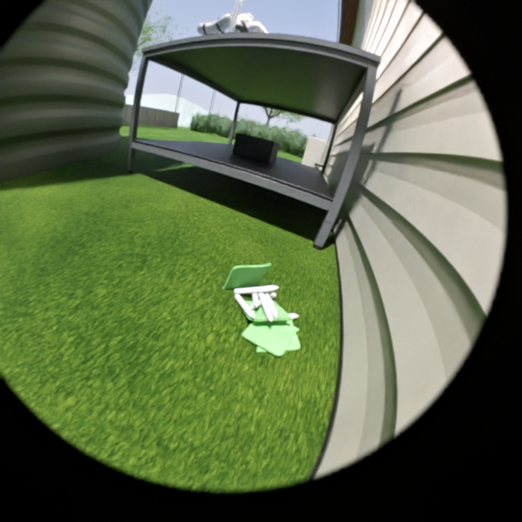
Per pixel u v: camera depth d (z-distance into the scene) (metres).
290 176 0.913
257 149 1.284
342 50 0.460
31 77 0.524
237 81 1.335
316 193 0.693
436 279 0.146
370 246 0.428
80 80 0.910
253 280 0.464
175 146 1.074
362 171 0.736
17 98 0.505
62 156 1.022
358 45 1.390
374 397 0.128
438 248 0.158
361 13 1.038
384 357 0.174
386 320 0.227
